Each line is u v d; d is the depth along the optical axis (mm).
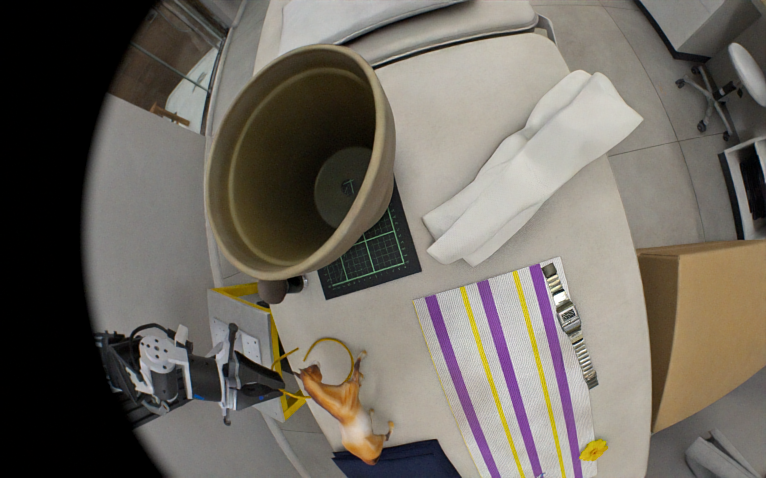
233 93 1108
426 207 423
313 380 275
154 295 530
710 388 509
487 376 408
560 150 339
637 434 404
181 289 725
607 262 419
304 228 357
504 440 402
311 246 314
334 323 418
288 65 232
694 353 517
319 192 414
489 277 418
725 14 519
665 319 571
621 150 1056
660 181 1048
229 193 250
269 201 317
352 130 376
